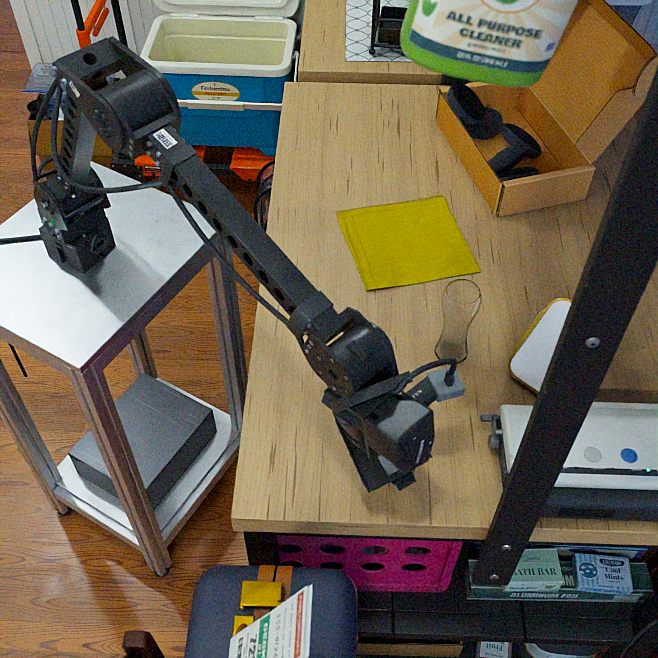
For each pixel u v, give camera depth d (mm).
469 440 1087
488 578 1087
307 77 1680
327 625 914
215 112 2438
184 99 2408
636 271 617
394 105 1590
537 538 1024
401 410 858
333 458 1068
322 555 1294
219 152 2927
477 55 545
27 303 1320
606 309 653
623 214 573
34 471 1827
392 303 1248
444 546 1258
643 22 3070
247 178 2574
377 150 1496
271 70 2311
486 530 1011
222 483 2048
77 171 1168
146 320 1352
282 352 1184
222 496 2024
